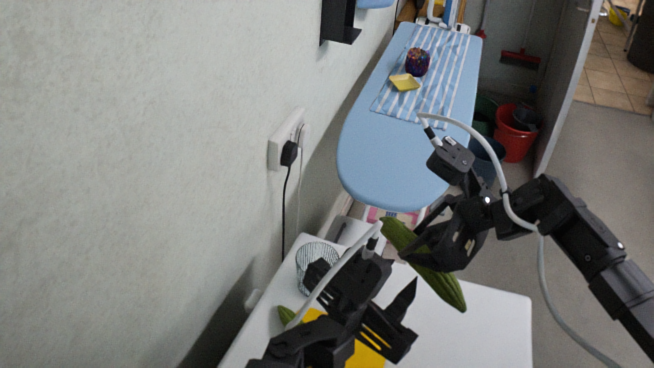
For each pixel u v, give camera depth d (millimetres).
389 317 416
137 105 525
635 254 1685
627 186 2099
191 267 714
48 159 398
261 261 1057
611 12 4437
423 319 735
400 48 1770
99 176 474
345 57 1428
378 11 1785
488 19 2955
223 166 770
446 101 1414
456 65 1641
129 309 553
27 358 387
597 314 1440
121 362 546
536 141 2470
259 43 819
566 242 377
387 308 428
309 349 383
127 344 556
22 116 364
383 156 1168
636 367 1272
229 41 714
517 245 1801
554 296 1528
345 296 387
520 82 2989
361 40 1596
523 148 2291
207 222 746
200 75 650
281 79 952
